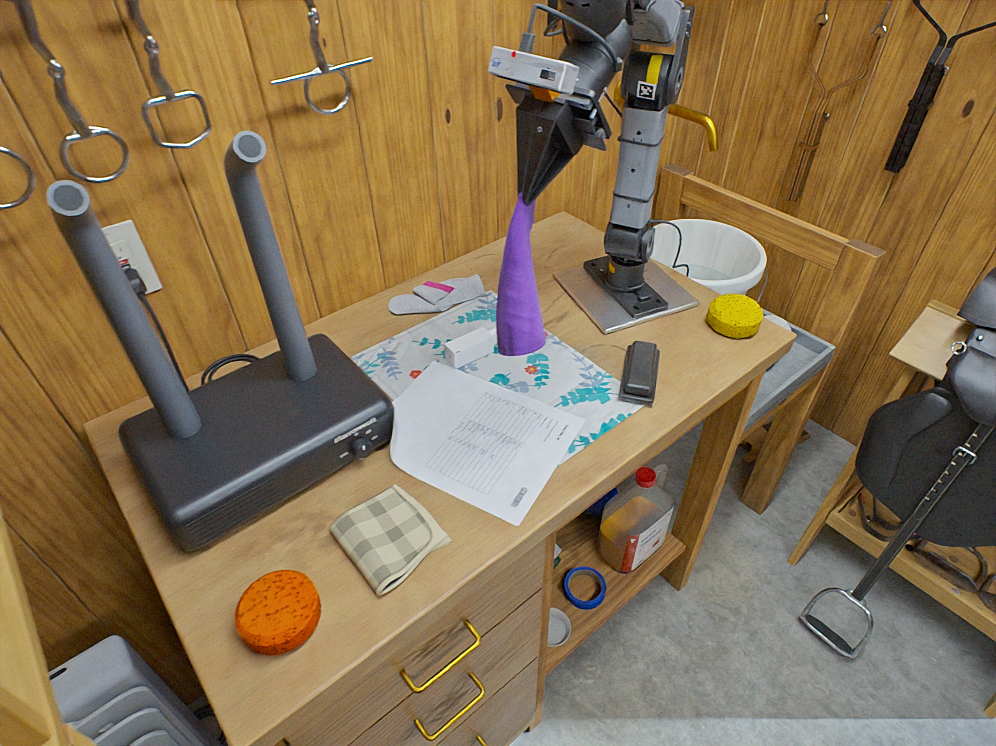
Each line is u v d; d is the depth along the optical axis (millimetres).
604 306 1149
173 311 979
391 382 1022
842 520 1623
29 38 672
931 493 1304
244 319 1067
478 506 843
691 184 1547
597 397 990
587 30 608
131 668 983
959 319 1300
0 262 800
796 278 1969
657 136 956
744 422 1277
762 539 1826
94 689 953
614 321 1116
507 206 1332
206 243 966
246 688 677
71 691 947
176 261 942
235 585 765
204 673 689
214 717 1495
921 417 1285
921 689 1520
